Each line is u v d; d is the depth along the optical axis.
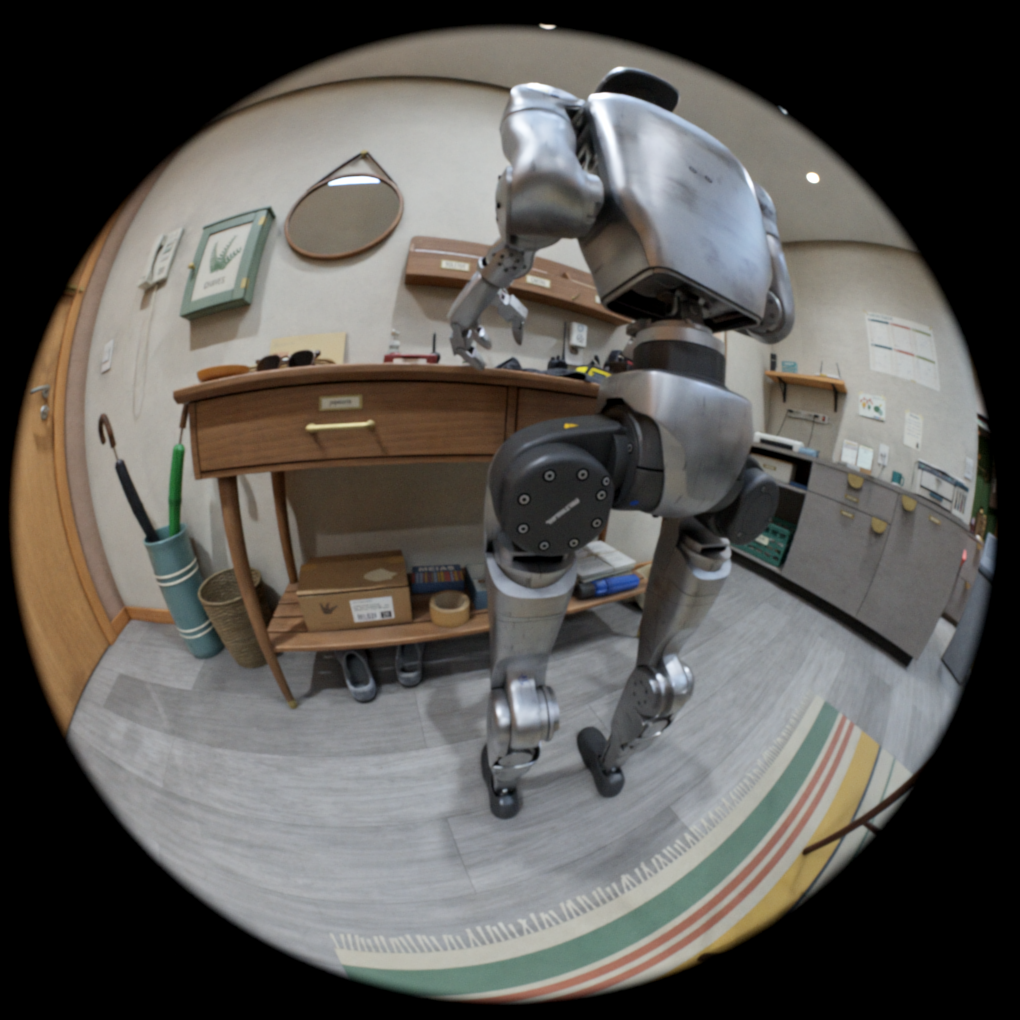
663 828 0.324
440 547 0.994
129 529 0.501
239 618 0.592
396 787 0.439
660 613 0.362
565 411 0.558
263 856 0.153
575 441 0.214
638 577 0.966
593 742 0.556
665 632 0.353
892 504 0.550
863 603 0.688
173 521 0.505
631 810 0.389
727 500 0.229
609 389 0.233
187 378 0.500
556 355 0.912
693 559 0.314
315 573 0.619
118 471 0.341
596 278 0.217
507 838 0.350
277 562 0.799
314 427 0.383
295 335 0.616
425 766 0.505
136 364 0.363
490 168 0.567
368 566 0.676
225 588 0.690
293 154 0.280
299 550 0.819
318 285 0.584
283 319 0.582
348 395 0.414
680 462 0.192
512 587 0.274
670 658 0.369
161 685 0.400
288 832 0.244
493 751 0.329
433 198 0.576
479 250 0.692
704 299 0.183
